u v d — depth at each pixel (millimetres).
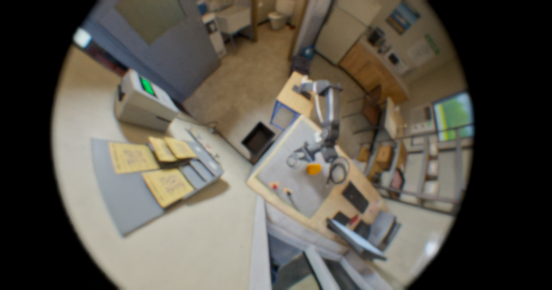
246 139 1300
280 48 1943
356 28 883
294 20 1917
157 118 270
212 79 1753
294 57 1571
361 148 1451
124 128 148
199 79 1622
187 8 571
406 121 881
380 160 956
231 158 893
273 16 1682
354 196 574
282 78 1775
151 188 125
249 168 1083
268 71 1799
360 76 1609
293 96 807
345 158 637
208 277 64
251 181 617
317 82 466
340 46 1384
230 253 137
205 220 183
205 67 1544
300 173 629
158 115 265
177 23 639
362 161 1407
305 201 594
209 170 354
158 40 613
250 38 1787
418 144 553
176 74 1159
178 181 206
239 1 1095
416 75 660
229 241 169
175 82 1232
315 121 1639
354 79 1835
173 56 928
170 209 137
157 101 235
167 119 313
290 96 806
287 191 579
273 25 1965
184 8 546
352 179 620
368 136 1619
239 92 1704
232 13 1262
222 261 109
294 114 1651
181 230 117
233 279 80
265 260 157
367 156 1424
